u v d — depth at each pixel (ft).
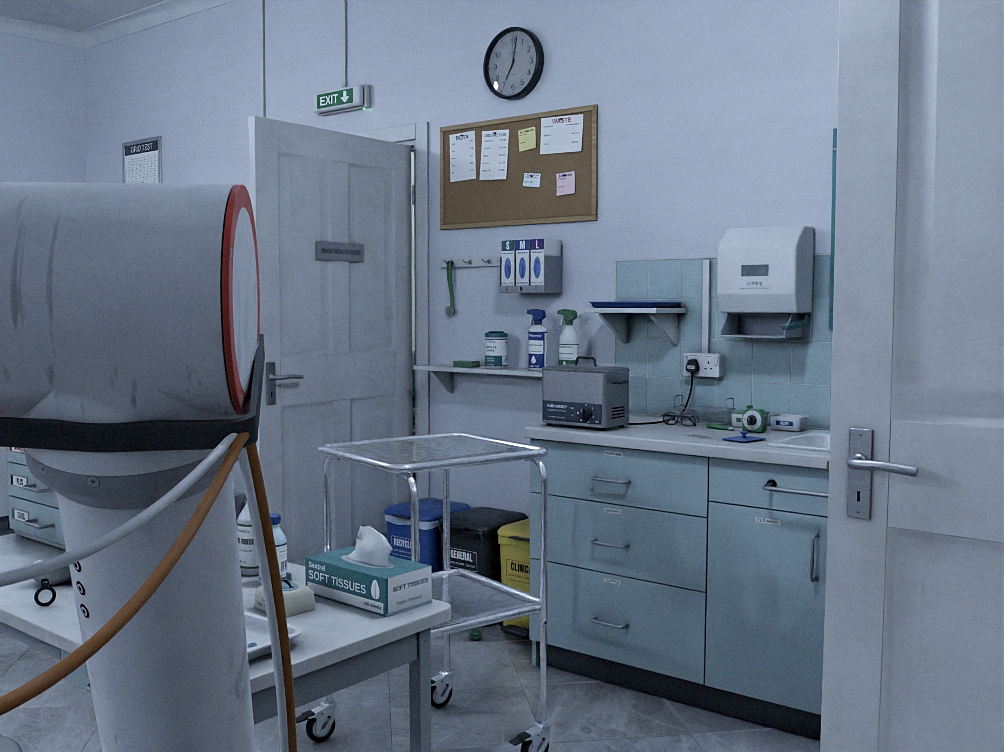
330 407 13.844
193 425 1.505
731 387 11.875
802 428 11.006
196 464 1.584
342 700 10.664
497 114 13.892
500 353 13.619
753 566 9.813
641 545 10.610
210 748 1.867
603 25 12.732
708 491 10.103
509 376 14.024
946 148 5.627
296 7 16.402
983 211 5.518
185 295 1.434
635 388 12.710
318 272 13.533
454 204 14.434
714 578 10.089
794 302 10.775
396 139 15.064
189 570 1.693
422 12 14.662
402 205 14.819
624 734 9.825
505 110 13.800
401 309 14.905
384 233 14.554
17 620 5.634
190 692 1.789
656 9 12.242
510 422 14.059
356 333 14.198
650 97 12.368
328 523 9.537
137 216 1.462
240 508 17.643
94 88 20.478
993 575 5.589
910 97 5.760
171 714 1.790
